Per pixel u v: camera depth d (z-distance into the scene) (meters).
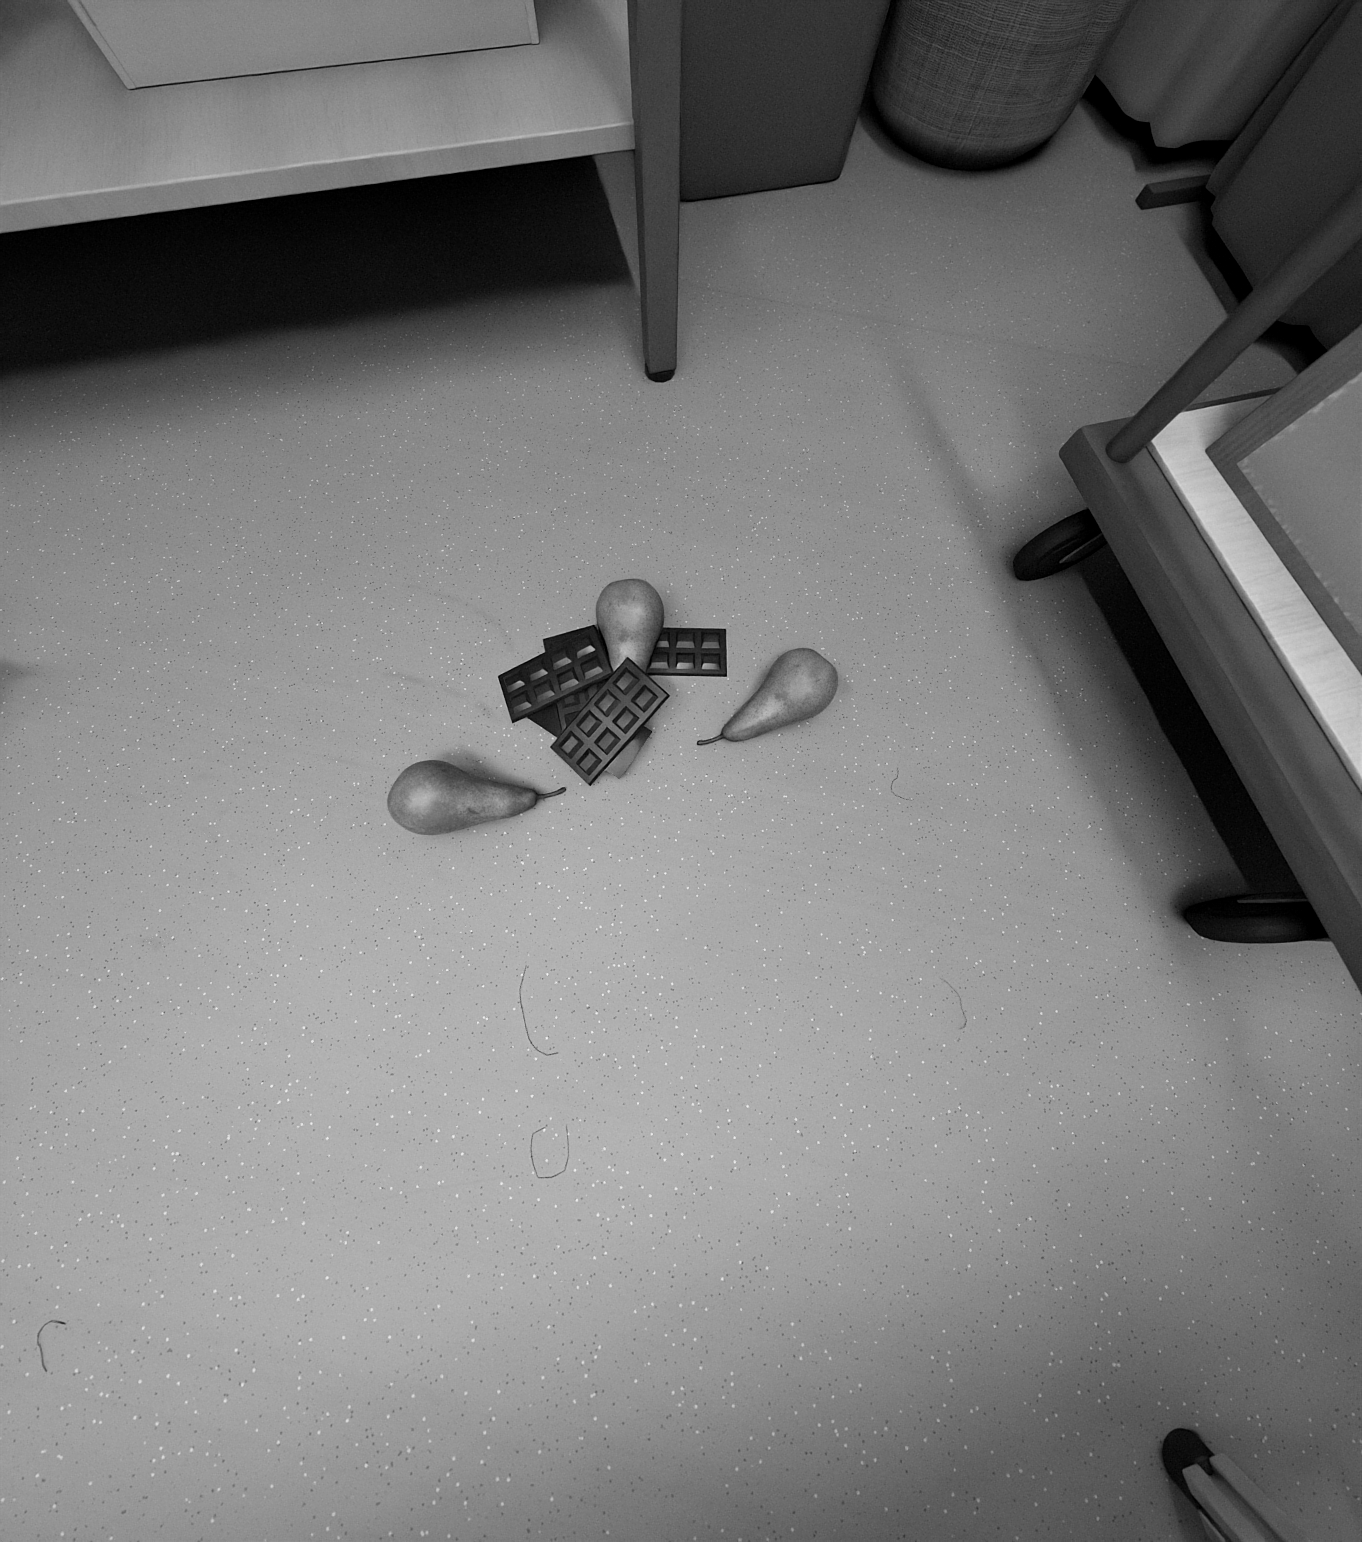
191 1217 0.402
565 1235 0.405
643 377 0.647
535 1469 0.367
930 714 0.532
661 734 0.519
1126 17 0.659
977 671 0.547
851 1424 0.378
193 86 0.439
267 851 0.479
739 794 0.504
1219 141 0.806
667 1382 0.382
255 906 0.466
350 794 0.496
